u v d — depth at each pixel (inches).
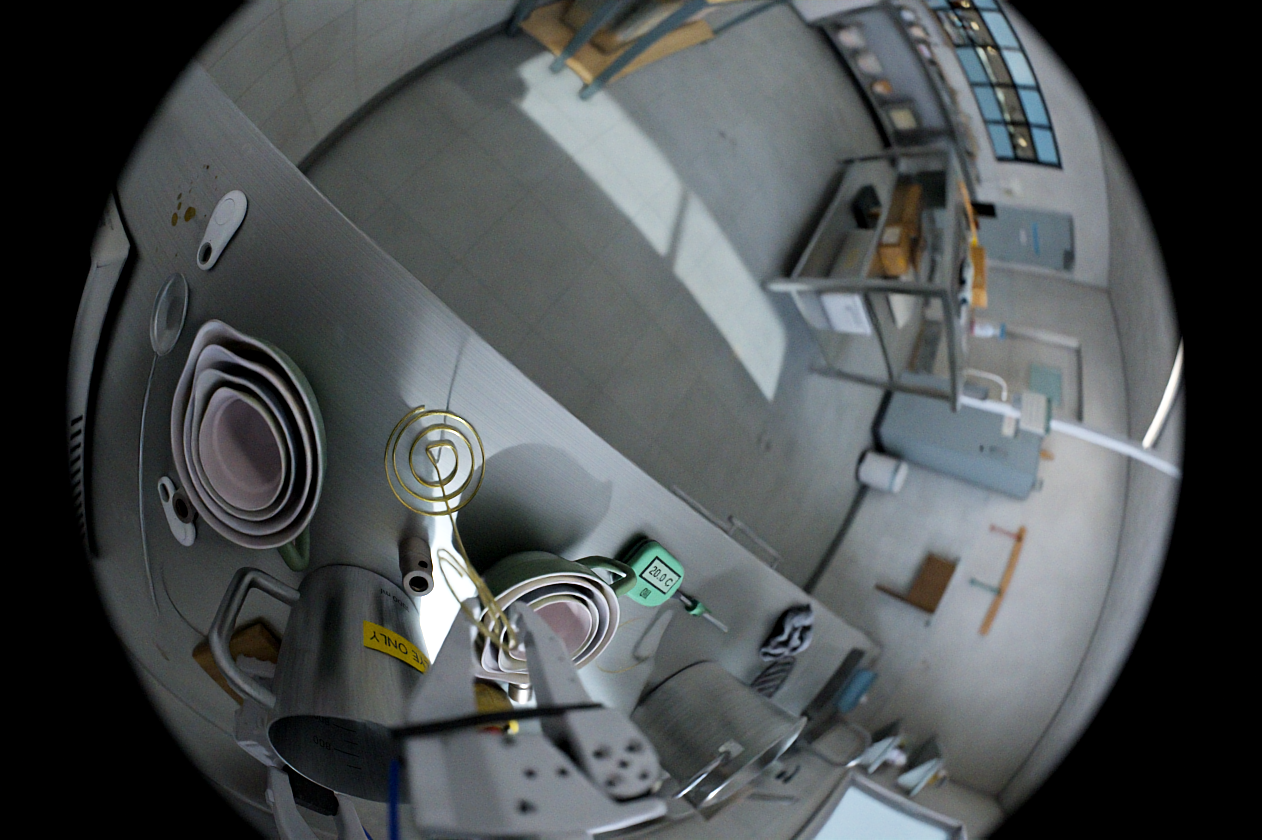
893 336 53.97
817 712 48.20
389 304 7.04
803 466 79.33
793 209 62.66
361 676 4.15
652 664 14.27
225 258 4.20
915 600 68.41
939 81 44.96
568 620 9.10
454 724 2.41
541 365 44.15
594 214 43.28
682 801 19.78
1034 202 54.08
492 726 8.36
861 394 90.60
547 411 9.63
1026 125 33.16
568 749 2.79
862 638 41.06
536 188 38.75
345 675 3.92
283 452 4.45
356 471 7.25
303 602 5.40
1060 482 48.15
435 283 35.66
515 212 38.29
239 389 4.44
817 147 64.82
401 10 12.16
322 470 4.89
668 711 13.54
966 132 60.13
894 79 65.32
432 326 7.70
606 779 2.37
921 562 75.97
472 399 8.55
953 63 39.02
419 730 2.22
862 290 45.04
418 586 7.26
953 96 49.85
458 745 2.26
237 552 5.28
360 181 27.72
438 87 28.32
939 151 44.74
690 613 13.98
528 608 5.20
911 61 52.53
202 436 3.27
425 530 8.41
